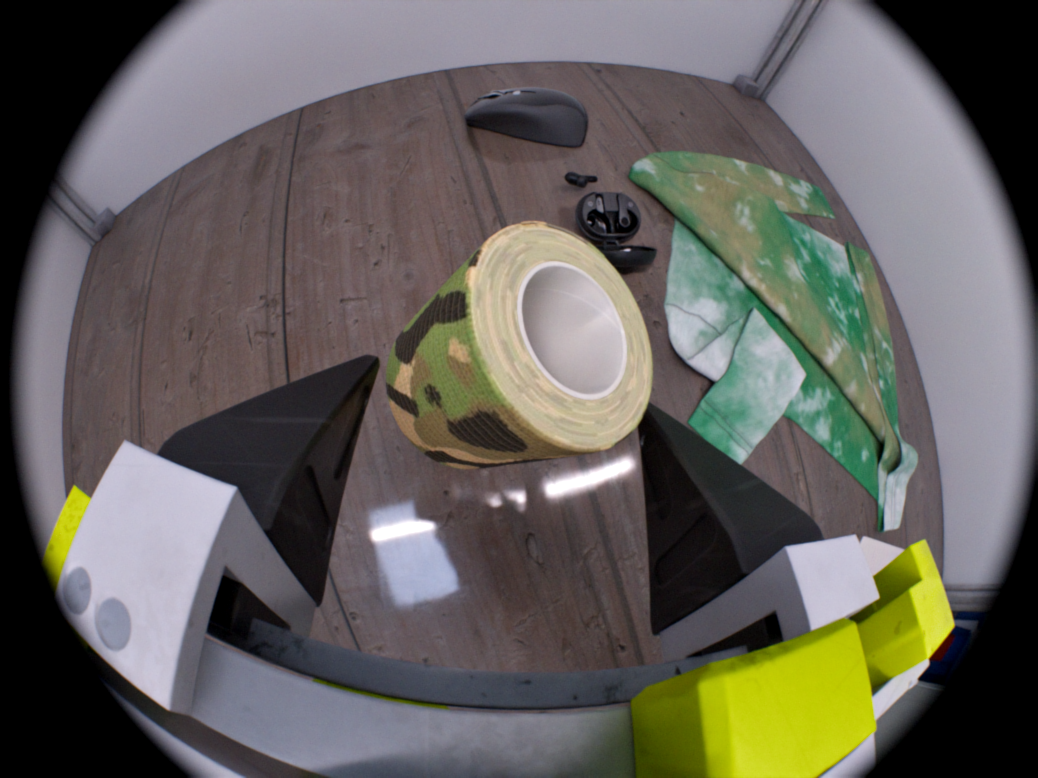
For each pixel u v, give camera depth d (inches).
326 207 10.61
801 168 14.43
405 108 12.18
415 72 12.80
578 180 10.30
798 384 10.06
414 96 12.45
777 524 2.27
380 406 9.25
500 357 2.57
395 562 8.32
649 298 10.82
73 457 6.84
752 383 9.89
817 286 11.94
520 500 9.04
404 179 11.13
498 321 2.63
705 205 11.87
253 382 8.98
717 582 2.14
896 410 11.11
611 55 14.02
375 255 10.30
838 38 8.06
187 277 9.49
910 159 8.56
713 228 11.54
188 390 8.61
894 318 12.69
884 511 9.76
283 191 10.67
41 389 5.57
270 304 9.59
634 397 3.31
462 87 12.82
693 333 10.59
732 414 9.87
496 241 2.81
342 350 9.50
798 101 13.80
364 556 8.26
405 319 9.89
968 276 7.58
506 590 8.43
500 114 10.86
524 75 13.45
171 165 10.22
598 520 9.09
